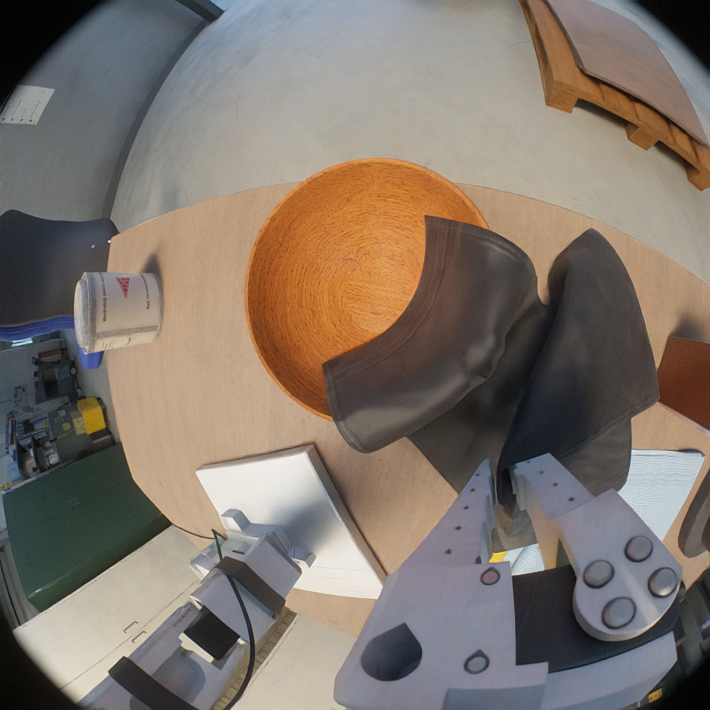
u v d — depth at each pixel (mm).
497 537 134
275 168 788
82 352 572
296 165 760
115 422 1911
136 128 1140
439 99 552
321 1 456
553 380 84
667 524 82
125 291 180
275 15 554
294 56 638
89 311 141
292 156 757
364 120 649
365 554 181
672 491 84
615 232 94
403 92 580
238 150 827
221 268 189
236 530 209
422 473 163
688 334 81
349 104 647
